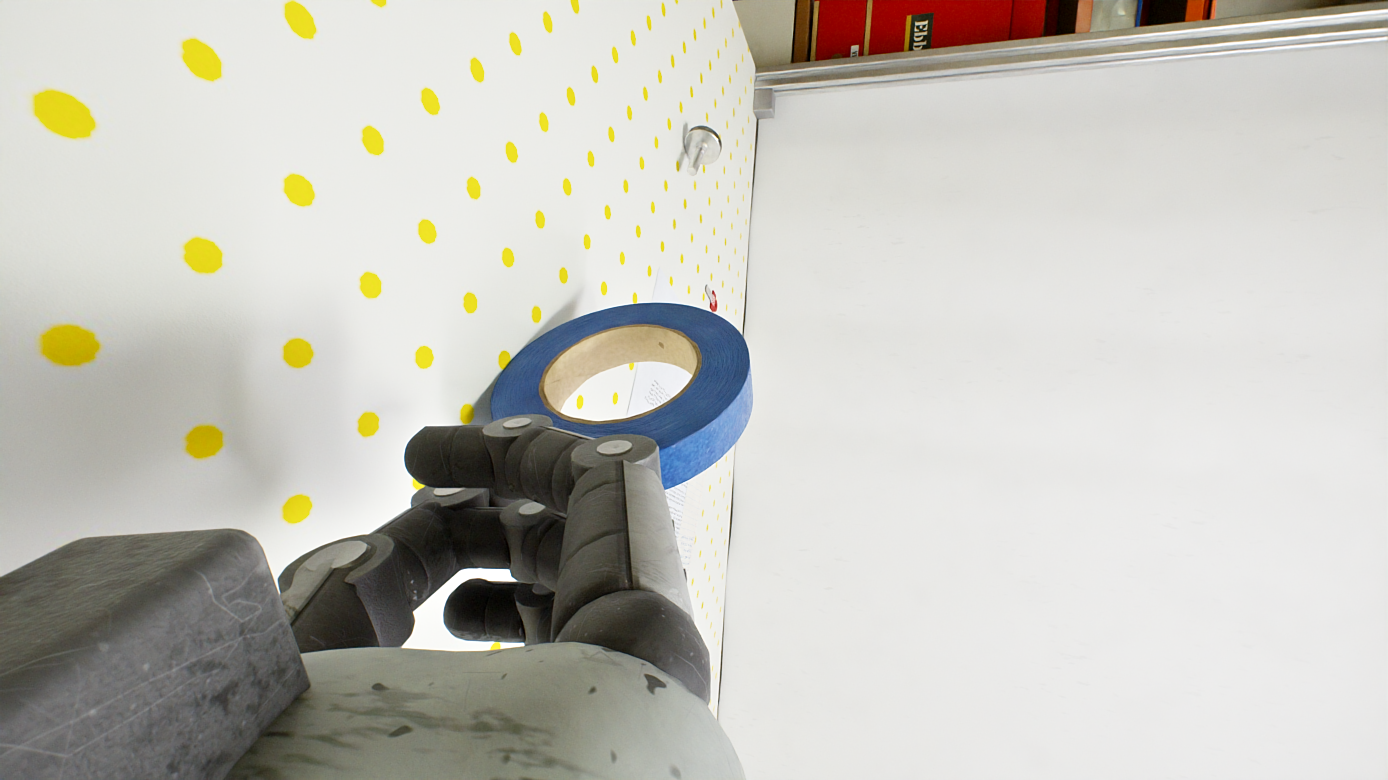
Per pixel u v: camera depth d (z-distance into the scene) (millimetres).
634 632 56
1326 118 602
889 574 765
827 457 777
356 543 116
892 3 849
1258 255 620
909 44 845
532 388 259
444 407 240
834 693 802
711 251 615
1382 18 558
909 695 768
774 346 796
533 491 114
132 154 133
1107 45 630
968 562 738
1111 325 673
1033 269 690
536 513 131
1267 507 631
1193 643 659
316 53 174
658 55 431
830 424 781
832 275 766
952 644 739
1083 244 671
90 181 126
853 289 760
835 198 759
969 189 709
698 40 518
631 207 406
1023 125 692
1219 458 645
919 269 730
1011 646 716
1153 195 649
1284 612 636
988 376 710
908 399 740
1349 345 605
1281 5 2009
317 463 185
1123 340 669
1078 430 684
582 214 339
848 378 762
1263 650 639
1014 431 708
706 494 679
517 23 266
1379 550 603
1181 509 655
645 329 291
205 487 154
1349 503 610
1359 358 603
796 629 807
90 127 126
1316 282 607
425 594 123
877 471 757
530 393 257
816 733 809
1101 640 686
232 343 158
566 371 285
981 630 726
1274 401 623
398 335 213
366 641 98
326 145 179
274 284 167
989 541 728
